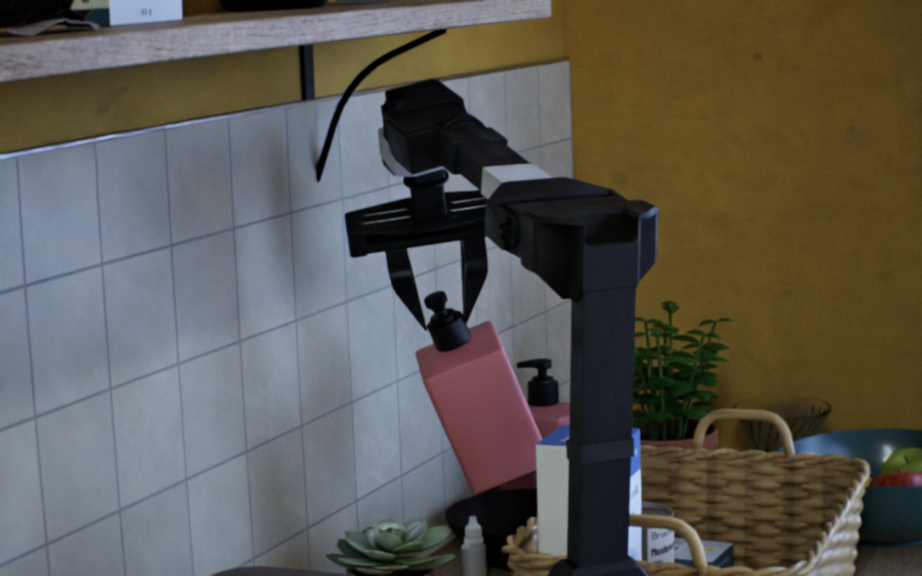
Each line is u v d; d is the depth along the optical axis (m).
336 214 1.851
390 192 1.952
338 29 1.438
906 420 2.276
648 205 1.365
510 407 1.747
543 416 2.124
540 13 1.791
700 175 2.336
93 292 1.494
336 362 1.861
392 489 1.980
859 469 1.858
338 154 1.849
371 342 1.926
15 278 1.403
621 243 1.338
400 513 1.999
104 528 1.517
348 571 1.779
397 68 1.976
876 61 2.220
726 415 1.930
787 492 1.915
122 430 1.536
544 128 2.314
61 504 1.463
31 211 1.417
